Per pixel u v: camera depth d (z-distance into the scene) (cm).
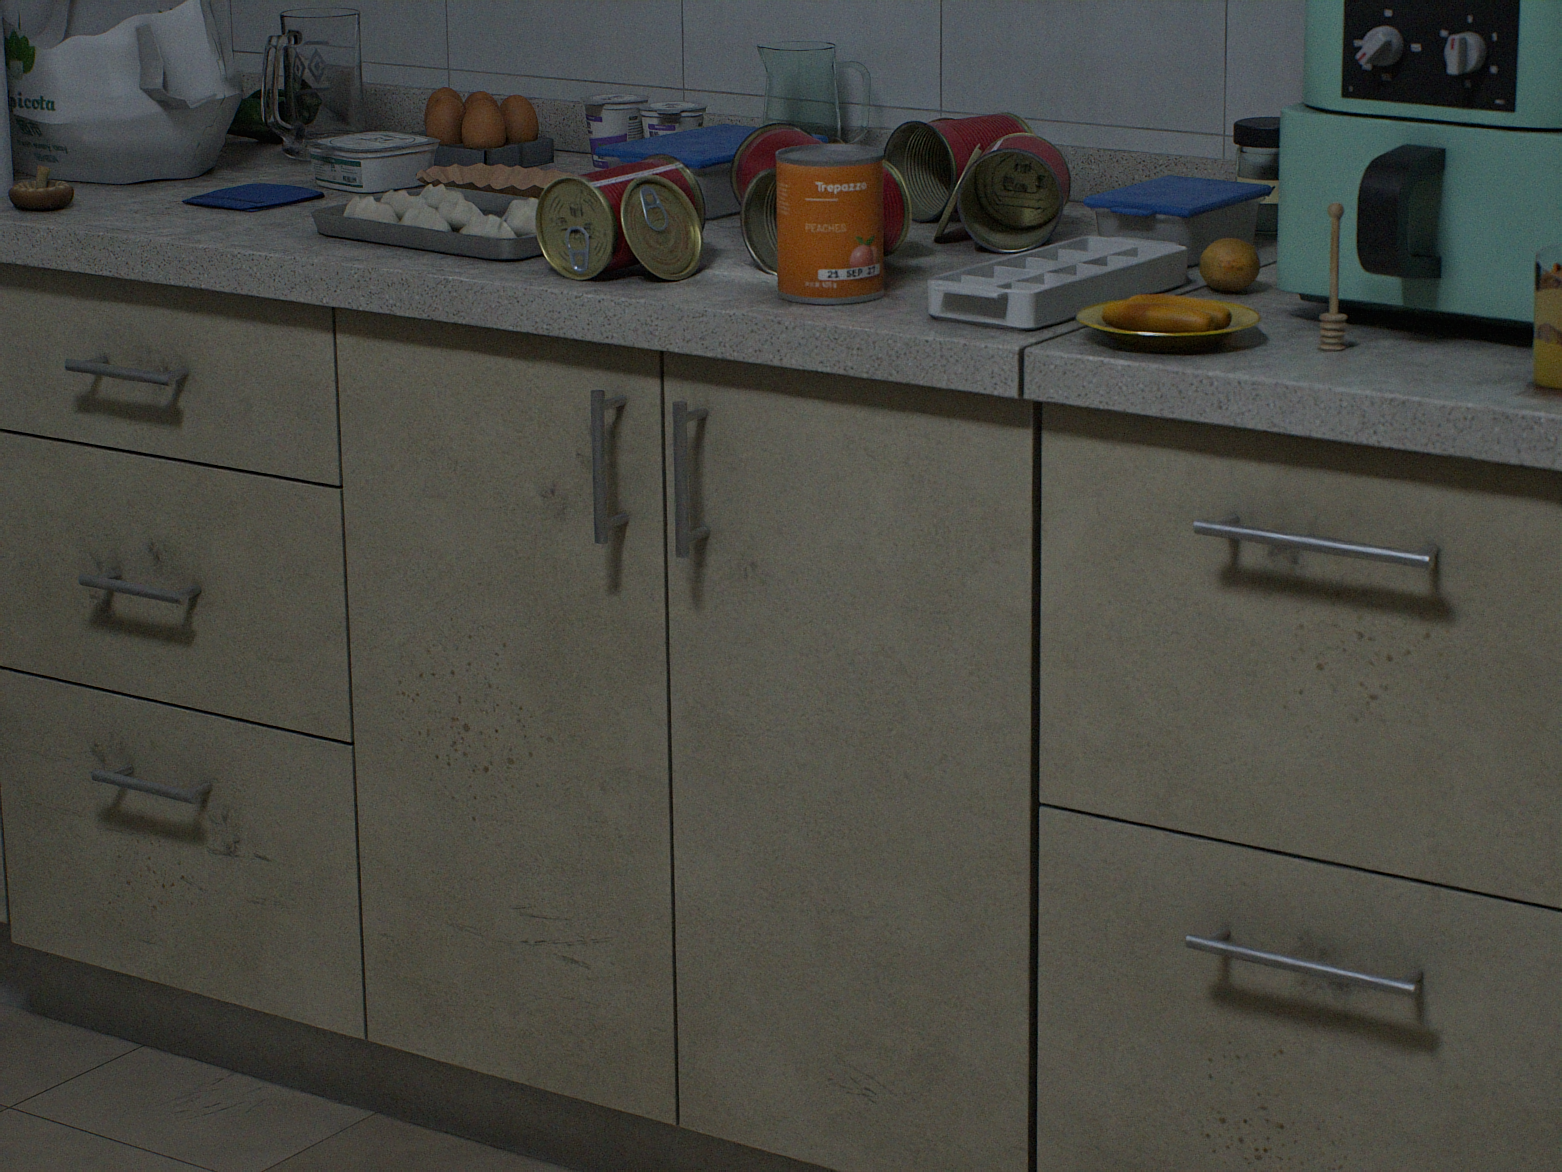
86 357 340.0
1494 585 263.7
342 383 322.6
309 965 341.4
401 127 385.5
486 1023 330.2
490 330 311.6
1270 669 275.8
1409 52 274.8
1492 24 270.2
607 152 336.9
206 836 345.3
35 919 361.8
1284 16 326.8
